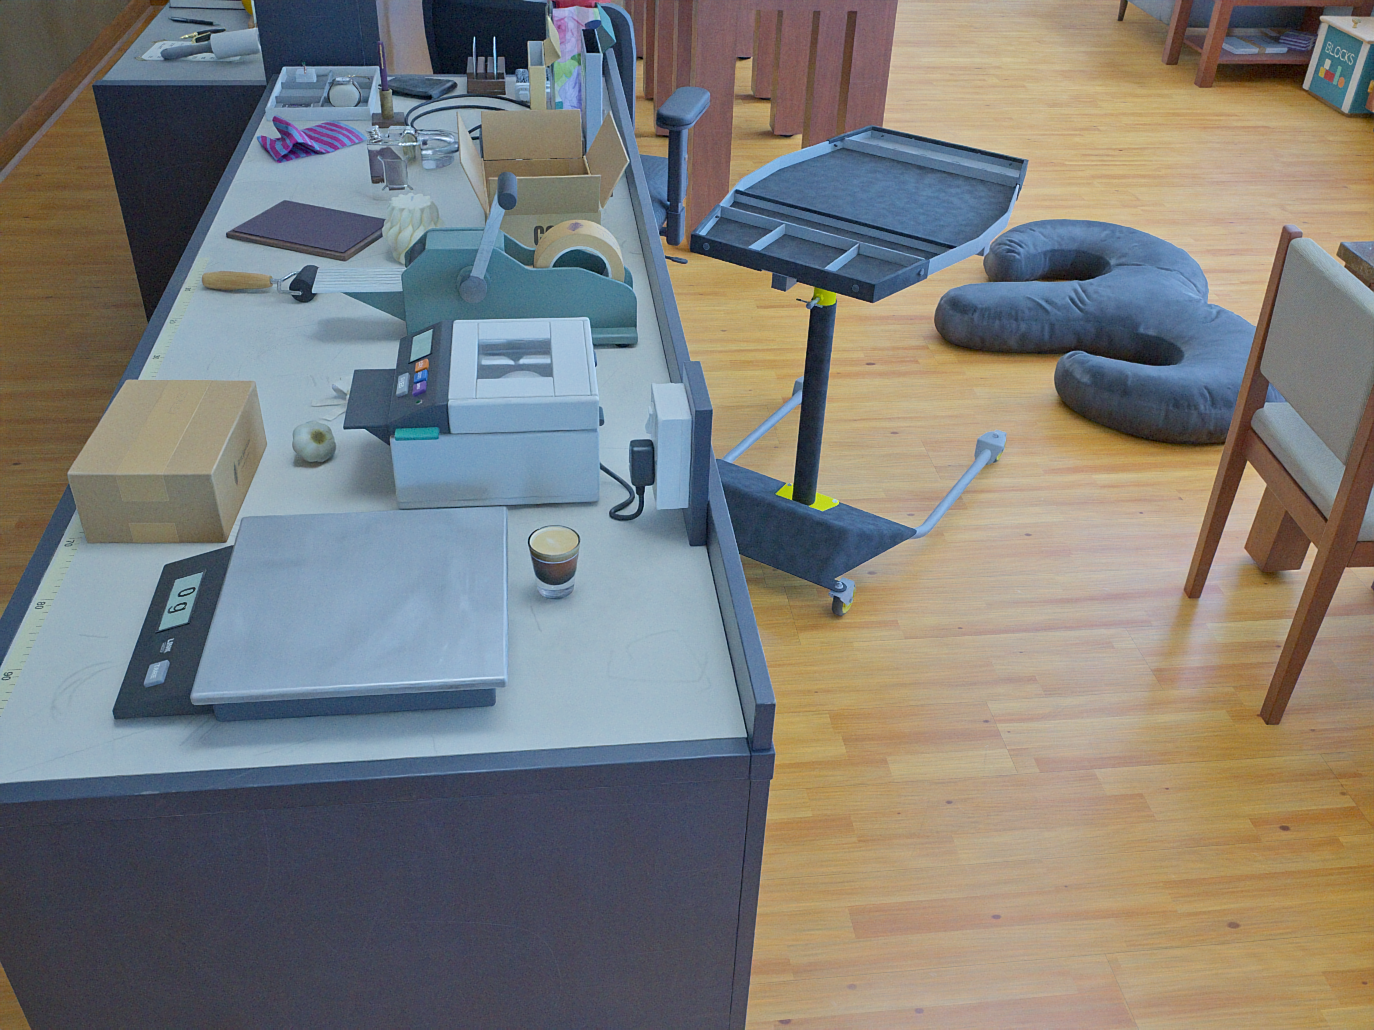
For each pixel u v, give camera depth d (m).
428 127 2.367
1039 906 2.068
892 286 2.265
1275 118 5.572
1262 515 2.798
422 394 1.308
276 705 1.076
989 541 2.896
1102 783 2.296
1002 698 2.470
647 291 1.823
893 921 2.034
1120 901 2.082
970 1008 1.910
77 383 3.329
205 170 2.718
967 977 1.954
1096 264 3.981
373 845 1.095
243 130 2.679
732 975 1.266
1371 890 2.119
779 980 1.938
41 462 3.021
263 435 1.436
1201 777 2.316
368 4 2.566
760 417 3.312
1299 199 4.763
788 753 2.329
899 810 2.226
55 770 1.041
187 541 1.296
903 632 2.622
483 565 1.200
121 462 1.262
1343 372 2.119
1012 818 2.220
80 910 1.098
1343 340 2.111
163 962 1.150
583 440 1.327
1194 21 6.243
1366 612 2.732
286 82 2.496
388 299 1.630
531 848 1.122
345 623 1.125
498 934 1.185
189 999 1.185
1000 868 2.129
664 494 1.299
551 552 1.213
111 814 1.034
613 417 1.532
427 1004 1.233
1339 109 5.672
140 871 1.079
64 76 5.146
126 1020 1.192
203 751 1.064
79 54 5.372
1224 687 2.519
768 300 3.887
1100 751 2.361
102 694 1.115
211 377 1.577
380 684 1.063
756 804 1.124
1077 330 3.583
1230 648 2.617
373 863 1.108
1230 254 4.310
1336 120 5.579
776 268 2.315
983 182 2.733
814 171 2.751
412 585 1.172
